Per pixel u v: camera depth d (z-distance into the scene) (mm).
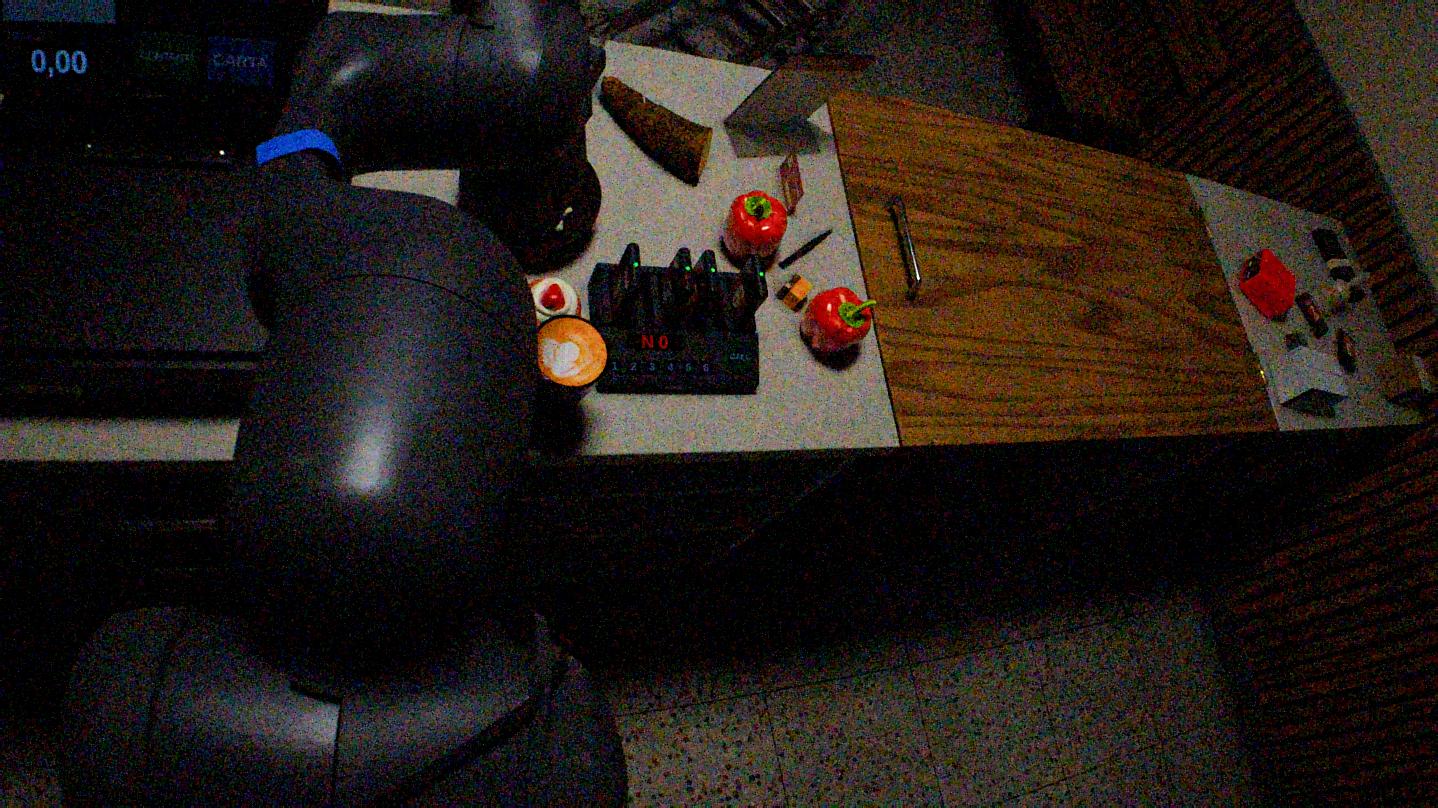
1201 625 2798
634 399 1002
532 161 479
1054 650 2412
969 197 1500
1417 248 2272
